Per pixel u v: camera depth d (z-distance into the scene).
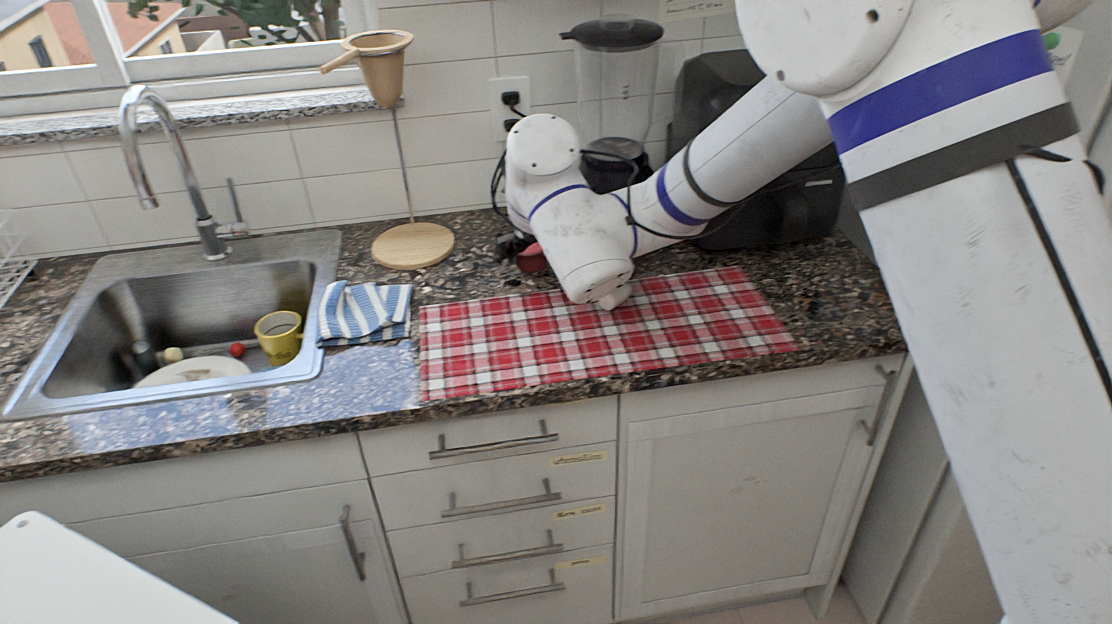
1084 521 0.418
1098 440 0.410
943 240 0.429
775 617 1.673
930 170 0.422
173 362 1.375
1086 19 0.879
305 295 1.399
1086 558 0.421
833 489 1.366
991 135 0.401
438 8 1.249
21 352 1.156
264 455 1.074
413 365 1.091
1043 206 0.406
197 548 1.166
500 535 1.281
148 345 1.338
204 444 0.989
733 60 1.246
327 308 1.166
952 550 1.323
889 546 1.480
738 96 1.134
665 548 1.390
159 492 1.083
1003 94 0.406
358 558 1.187
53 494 1.050
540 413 1.117
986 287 0.420
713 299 1.198
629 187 0.975
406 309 1.191
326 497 1.149
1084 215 0.410
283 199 1.409
